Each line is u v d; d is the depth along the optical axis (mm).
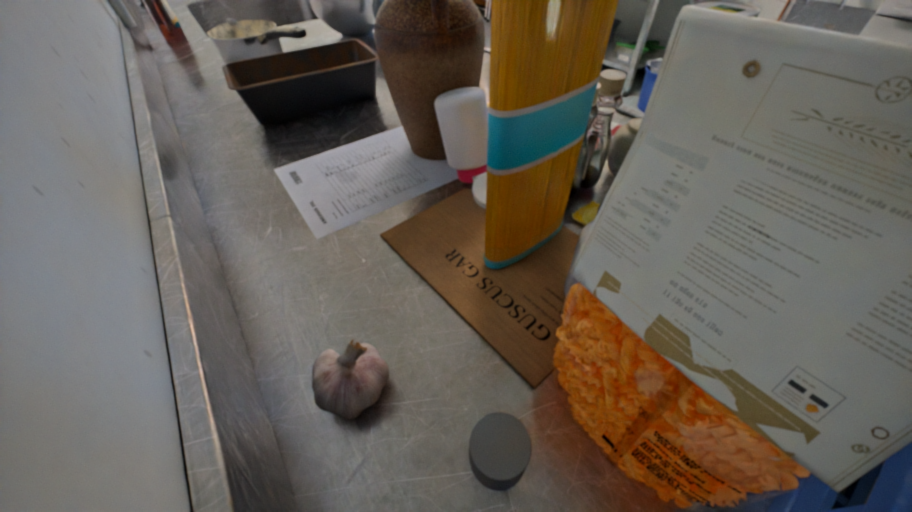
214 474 167
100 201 233
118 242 227
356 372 255
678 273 147
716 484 191
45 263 154
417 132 470
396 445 256
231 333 289
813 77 101
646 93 2419
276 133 571
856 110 97
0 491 94
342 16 815
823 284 116
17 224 150
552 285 347
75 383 136
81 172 229
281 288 356
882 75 91
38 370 123
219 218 431
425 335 317
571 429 261
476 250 381
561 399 276
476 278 355
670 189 146
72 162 225
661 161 147
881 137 96
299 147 540
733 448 150
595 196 446
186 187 416
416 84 409
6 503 93
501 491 236
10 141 176
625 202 160
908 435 108
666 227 149
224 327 280
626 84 2608
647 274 157
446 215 421
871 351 110
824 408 121
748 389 135
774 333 127
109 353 163
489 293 342
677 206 145
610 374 198
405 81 411
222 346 253
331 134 565
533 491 236
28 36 261
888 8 1527
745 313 132
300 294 351
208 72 756
